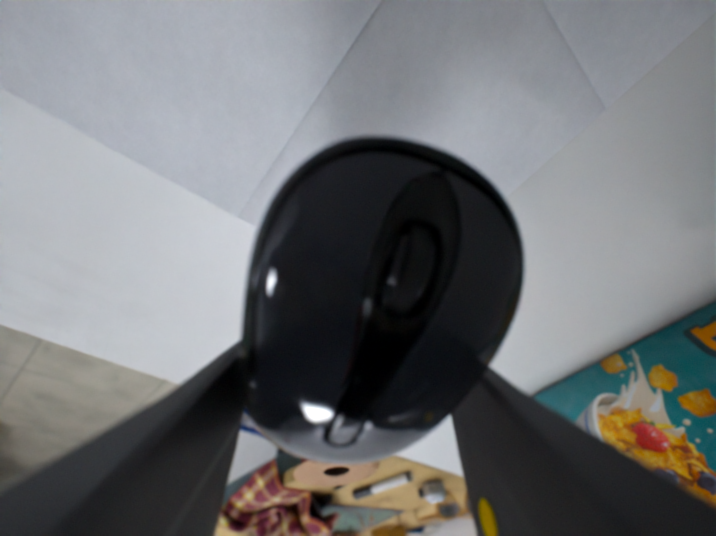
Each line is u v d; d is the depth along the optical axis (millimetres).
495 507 61
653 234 190
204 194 143
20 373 1582
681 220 185
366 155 56
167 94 117
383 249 55
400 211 56
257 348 56
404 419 60
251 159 136
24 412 1798
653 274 213
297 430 61
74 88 113
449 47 118
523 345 250
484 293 60
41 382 1645
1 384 1621
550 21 116
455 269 58
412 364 57
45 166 129
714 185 172
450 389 61
